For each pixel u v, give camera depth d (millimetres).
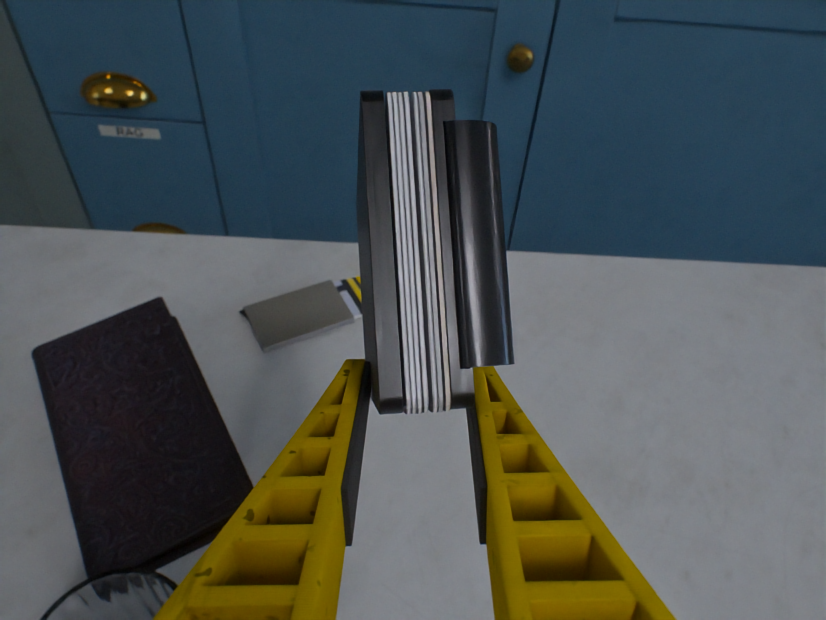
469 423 117
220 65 848
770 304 561
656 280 573
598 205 1002
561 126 897
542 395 478
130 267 546
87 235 570
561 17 790
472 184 106
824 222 1013
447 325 104
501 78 849
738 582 390
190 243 571
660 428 464
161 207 1020
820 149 920
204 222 1039
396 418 457
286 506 95
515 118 890
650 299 556
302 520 96
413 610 368
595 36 806
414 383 103
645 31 807
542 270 574
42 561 375
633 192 983
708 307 554
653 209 1004
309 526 86
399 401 102
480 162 106
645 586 75
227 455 399
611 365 502
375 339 103
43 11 804
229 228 1047
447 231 105
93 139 934
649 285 568
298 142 937
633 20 798
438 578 381
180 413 419
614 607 74
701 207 999
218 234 1056
